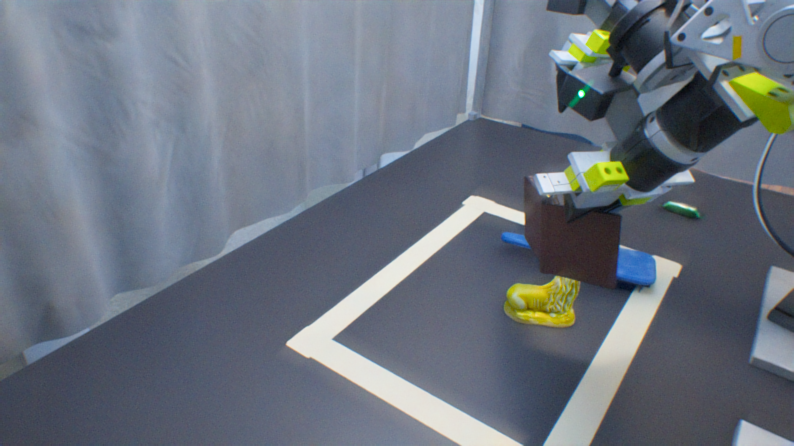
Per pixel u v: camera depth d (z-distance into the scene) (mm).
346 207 1007
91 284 702
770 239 939
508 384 645
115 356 671
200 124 762
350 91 1002
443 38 1240
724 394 638
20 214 609
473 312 757
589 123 1306
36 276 647
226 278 813
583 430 590
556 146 1280
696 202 1052
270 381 642
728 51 396
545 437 582
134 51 655
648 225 972
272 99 873
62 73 615
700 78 431
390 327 727
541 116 1355
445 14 1215
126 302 1896
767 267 866
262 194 938
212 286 795
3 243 613
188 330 714
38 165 601
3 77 550
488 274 835
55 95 612
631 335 722
